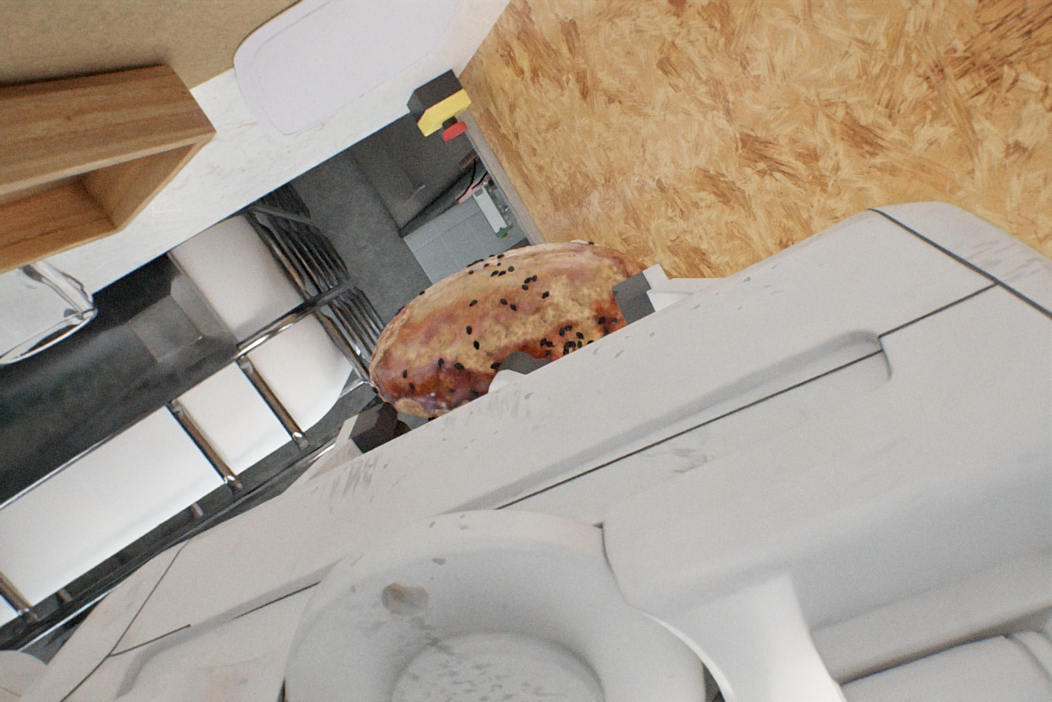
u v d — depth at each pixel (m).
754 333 0.111
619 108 0.751
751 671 0.082
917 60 0.448
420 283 3.088
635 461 0.103
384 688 0.096
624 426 0.108
